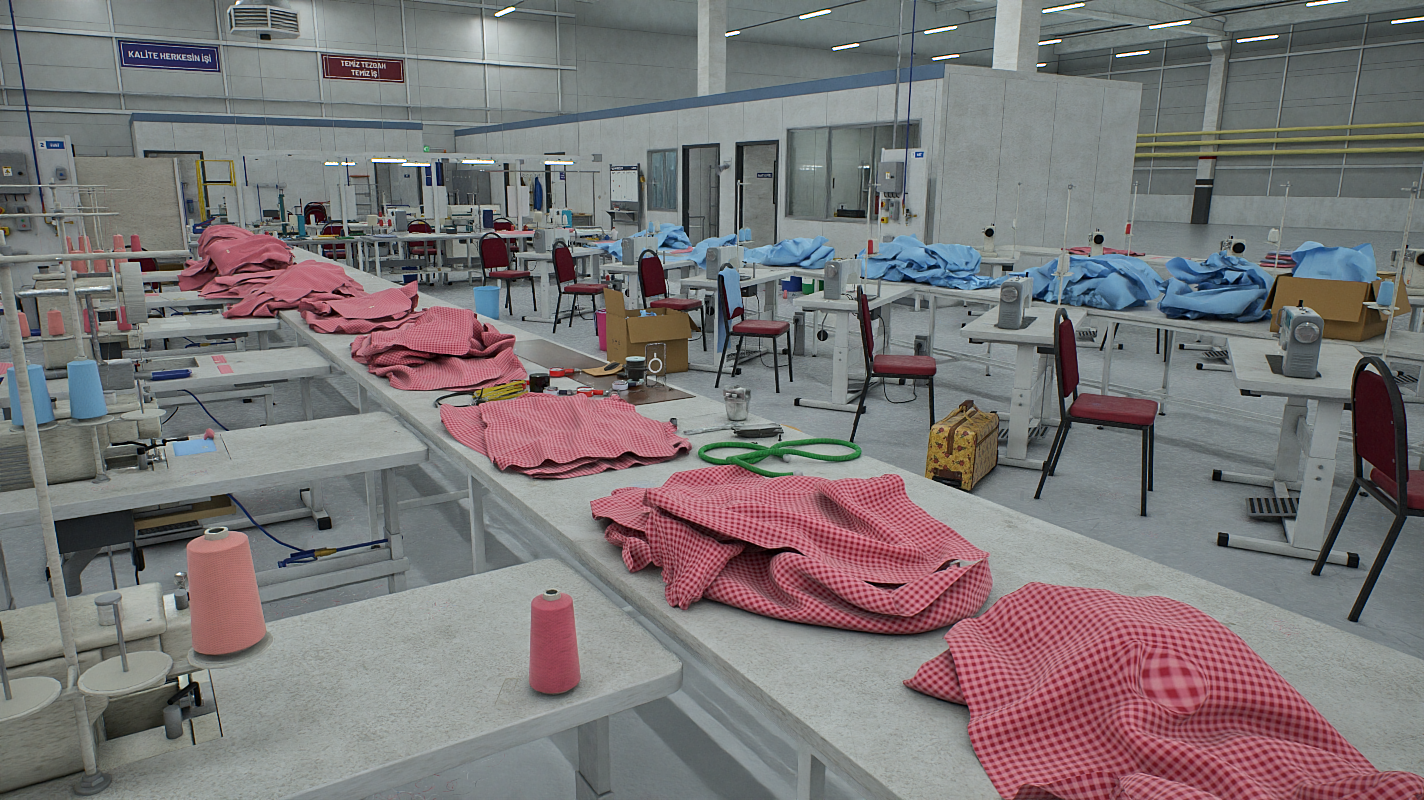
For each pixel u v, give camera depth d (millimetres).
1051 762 1190
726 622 1601
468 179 23872
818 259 8363
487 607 1742
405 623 1678
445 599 1774
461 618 1698
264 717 1384
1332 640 1544
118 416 2505
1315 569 3692
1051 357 5851
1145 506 4330
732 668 1458
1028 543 1954
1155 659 1222
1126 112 12667
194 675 1500
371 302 4929
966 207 11359
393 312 4803
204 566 1149
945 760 1222
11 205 8416
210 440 2844
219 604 1159
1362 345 4560
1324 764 1119
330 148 21355
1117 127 12628
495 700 1431
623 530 1969
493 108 26018
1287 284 4856
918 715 1324
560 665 1424
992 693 1295
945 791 1160
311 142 21114
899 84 11316
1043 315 5546
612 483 2332
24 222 8432
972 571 1602
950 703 1355
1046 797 1110
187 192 22655
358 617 1700
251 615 1190
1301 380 3752
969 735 1245
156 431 2579
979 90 11076
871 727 1295
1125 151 12829
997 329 5019
